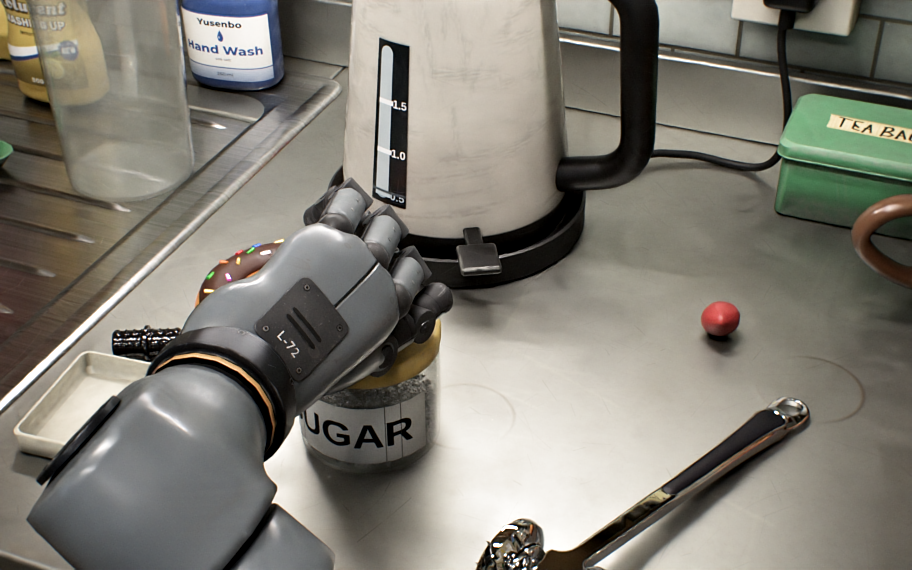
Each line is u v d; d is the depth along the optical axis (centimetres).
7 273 90.7
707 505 71.7
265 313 59.4
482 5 79.6
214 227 94.5
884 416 77.5
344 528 70.5
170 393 51.6
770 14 95.3
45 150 104.4
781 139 92.3
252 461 52.4
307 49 115.5
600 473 73.8
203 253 91.8
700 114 104.4
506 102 83.2
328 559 52.2
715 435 76.2
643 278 89.0
